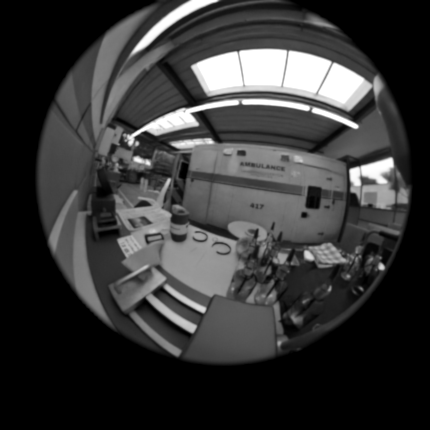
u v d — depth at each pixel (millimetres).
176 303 51
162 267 116
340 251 114
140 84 1088
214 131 3604
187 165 8044
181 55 690
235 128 3210
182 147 6238
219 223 1847
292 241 1322
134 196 2288
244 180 1829
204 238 299
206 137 4271
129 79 279
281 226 1466
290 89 1198
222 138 4183
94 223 79
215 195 1965
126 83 279
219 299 54
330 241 976
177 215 243
